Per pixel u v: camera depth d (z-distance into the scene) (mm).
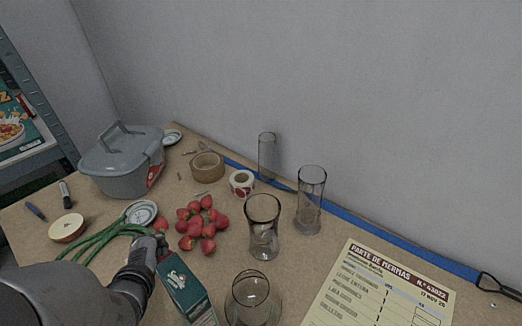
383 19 412
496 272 503
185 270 383
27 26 1109
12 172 826
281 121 677
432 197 509
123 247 622
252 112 734
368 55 455
